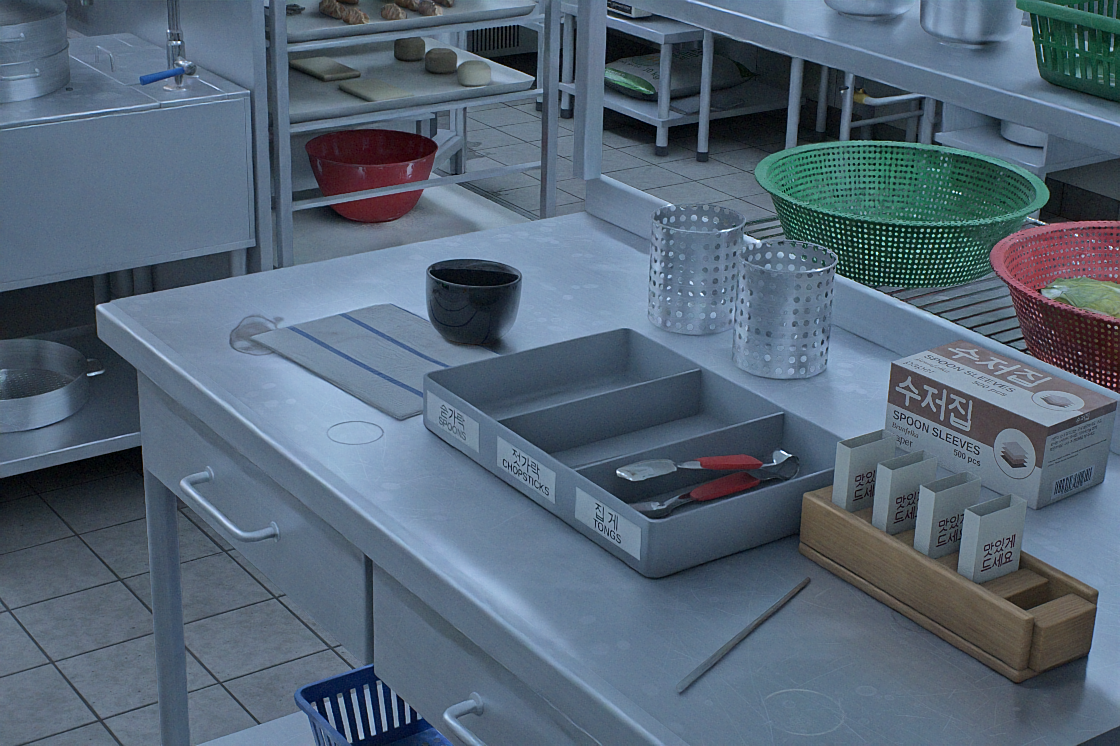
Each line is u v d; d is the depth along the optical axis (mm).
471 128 6282
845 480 1690
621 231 2600
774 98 6277
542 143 3931
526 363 2030
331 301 2316
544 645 1577
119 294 4121
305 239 3936
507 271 2221
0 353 3807
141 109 3349
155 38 3780
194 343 2177
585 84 2560
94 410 3662
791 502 1752
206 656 3163
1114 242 2497
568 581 1680
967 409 1876
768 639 1596
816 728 1473
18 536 3538
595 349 2081
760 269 2183
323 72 3926
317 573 1933
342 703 2675
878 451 1699
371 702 2550
